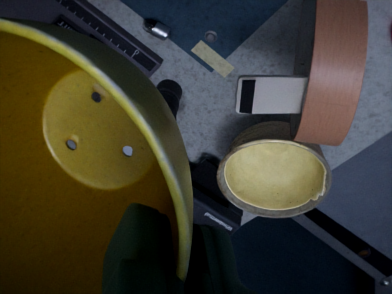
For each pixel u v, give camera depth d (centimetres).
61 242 15.7
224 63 47.4
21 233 15.3
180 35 46.1
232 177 51.7
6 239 14.9
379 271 106.7
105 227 16.1
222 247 11.5
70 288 14.2
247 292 10.4
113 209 16.6
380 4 39.7
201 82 49.6
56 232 15.9
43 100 16.3
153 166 16.4
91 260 15.1
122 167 16.8
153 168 16.3
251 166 53.4
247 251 98.1
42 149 17.0
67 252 15.4
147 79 11.3
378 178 84.2
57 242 15.6
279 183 53.6
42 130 16.9
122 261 9.4
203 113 52.5
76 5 44.0
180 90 50.1
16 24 8.3
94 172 17.2
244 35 44.8
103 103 16.0
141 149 16.4
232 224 55.8
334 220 96.4
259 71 47.4
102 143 16.6
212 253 11.2
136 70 10.8
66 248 15.5
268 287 96.0
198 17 44.3
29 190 16.3
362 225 91.7
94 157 16.9
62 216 16.4
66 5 44.2
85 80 15.8
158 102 10.3
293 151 51.8
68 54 8.4
